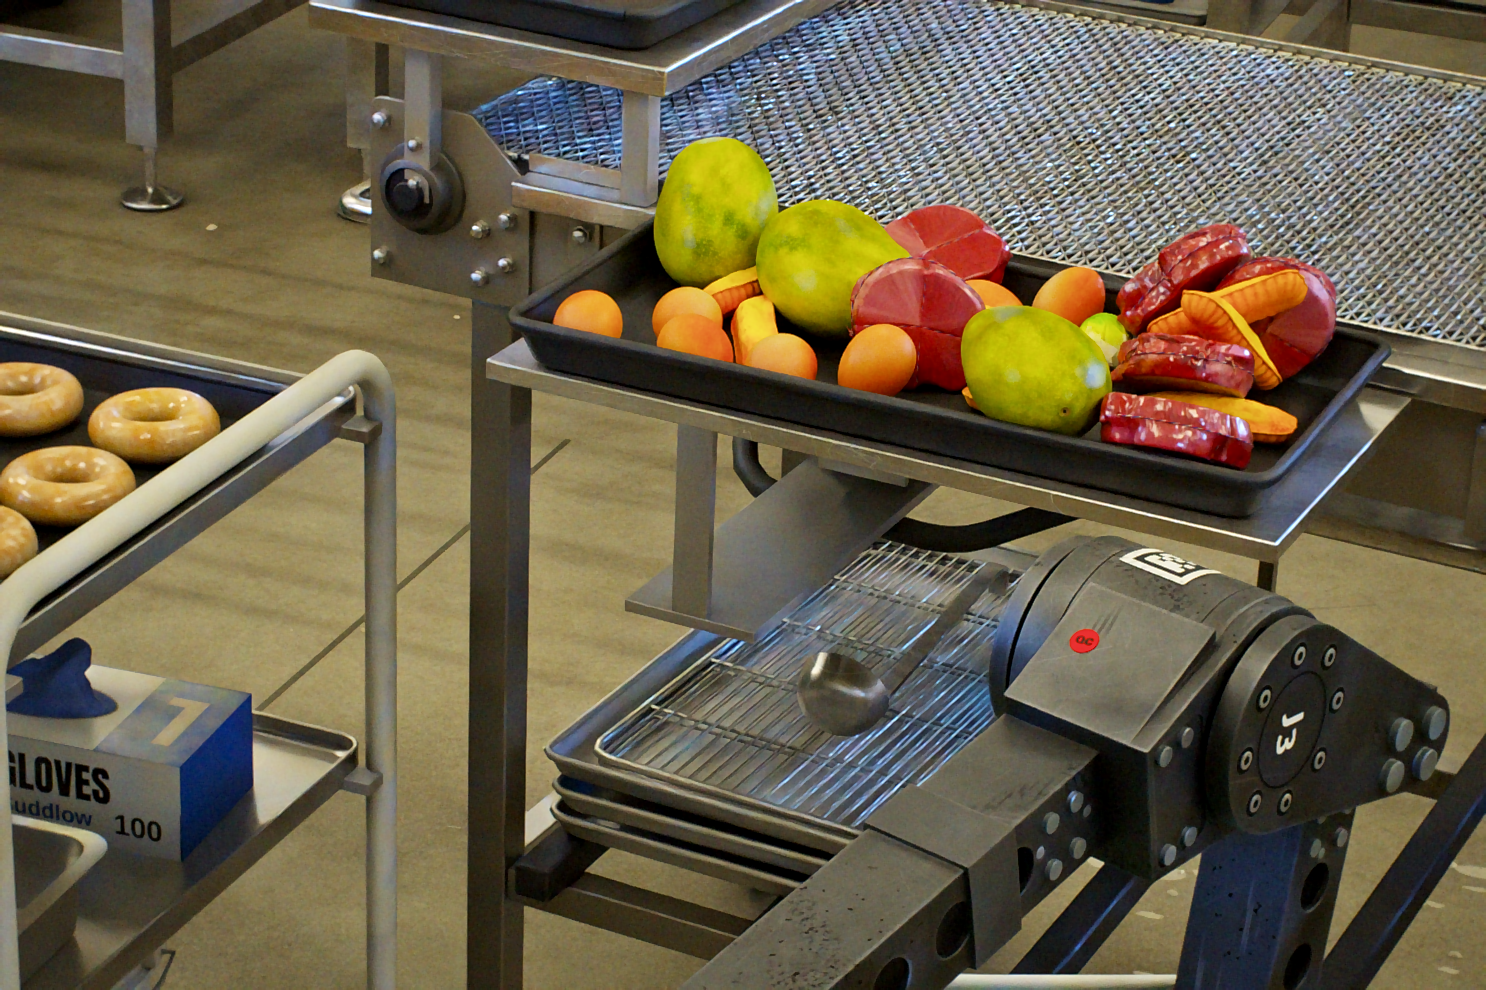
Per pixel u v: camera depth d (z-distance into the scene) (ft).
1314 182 8.805
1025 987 3.787
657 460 14.297
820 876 3.119
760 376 7.391
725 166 8.032
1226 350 7.364
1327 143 9.050
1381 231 8.467
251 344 15.243
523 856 9.359
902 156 8.830
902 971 3.155
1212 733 3.247
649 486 14.065
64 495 7.686
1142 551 3.390
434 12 8.604
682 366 7.466
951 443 7.297
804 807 9.302
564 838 9.446
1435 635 13.127
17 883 8.059
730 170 8.023
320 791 8.617
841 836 9.016
